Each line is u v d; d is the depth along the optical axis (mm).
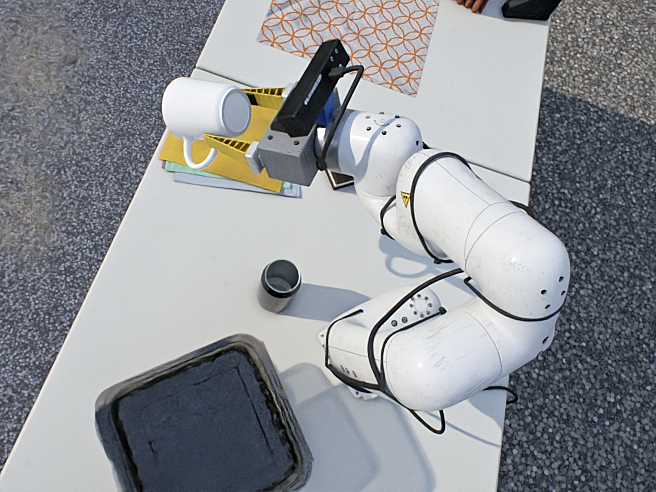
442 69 1243
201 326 917
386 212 630
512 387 1780
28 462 795
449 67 1250
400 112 1173
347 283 999
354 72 1187
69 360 856
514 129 1220
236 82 1117
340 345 628
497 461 934
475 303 532
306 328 952
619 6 2609
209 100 674
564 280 471
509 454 1695
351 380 582
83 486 797
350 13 1248
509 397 1765
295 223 1023
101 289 906
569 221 2078
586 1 2575
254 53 1152
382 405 929
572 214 2093
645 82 2449
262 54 1155
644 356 1923
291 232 1015
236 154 670
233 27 1166
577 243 2047
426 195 532
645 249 2101
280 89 709
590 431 1778
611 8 2592
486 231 483
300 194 1049
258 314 944
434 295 722
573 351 1874
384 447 904
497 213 490
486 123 1210
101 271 917
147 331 896
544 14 1352
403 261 1040
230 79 1125
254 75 1131
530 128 1230
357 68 568
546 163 2162
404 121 609
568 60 2404
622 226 2120
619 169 2227
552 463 1712
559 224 2063
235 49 1146
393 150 591
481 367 493
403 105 1182
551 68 2365
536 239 463
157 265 940
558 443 1741
